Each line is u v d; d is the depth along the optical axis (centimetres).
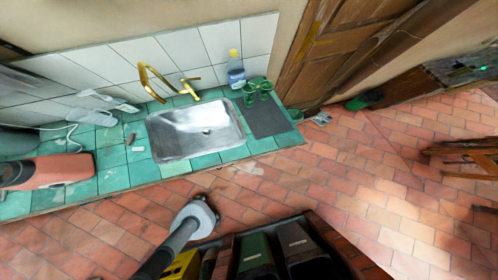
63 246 116.2
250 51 47.7
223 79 59.6
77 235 118.8
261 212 123.0
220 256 90.7
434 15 48.5
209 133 75.9
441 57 105.0
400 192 126.8
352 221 119.3
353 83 86.2
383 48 66.5
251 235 110.6
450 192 126.2
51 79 38.8
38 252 114.9
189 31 35.5
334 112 157.3
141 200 127.7
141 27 32.7
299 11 38.9
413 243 113.5
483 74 100.5
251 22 37.4
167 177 50.3
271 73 66.5
